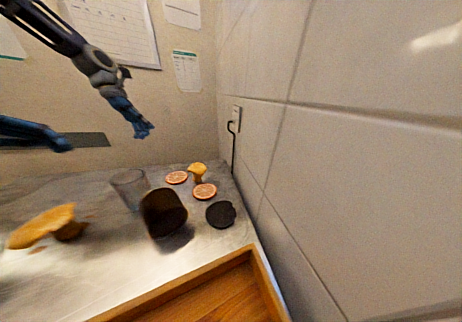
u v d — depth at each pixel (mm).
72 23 498
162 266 220
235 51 376
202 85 769
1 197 310
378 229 94
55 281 192
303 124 153
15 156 652
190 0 575
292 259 199
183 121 841
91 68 334
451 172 64
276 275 256
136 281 200
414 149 75
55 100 597
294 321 210
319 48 125
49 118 622
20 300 173
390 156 84
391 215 87
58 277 196
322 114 128
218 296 187
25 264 206
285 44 170
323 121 128
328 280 139
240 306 180
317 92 131
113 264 216
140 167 478
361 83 96
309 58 137
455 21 60
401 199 81
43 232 205
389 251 89
